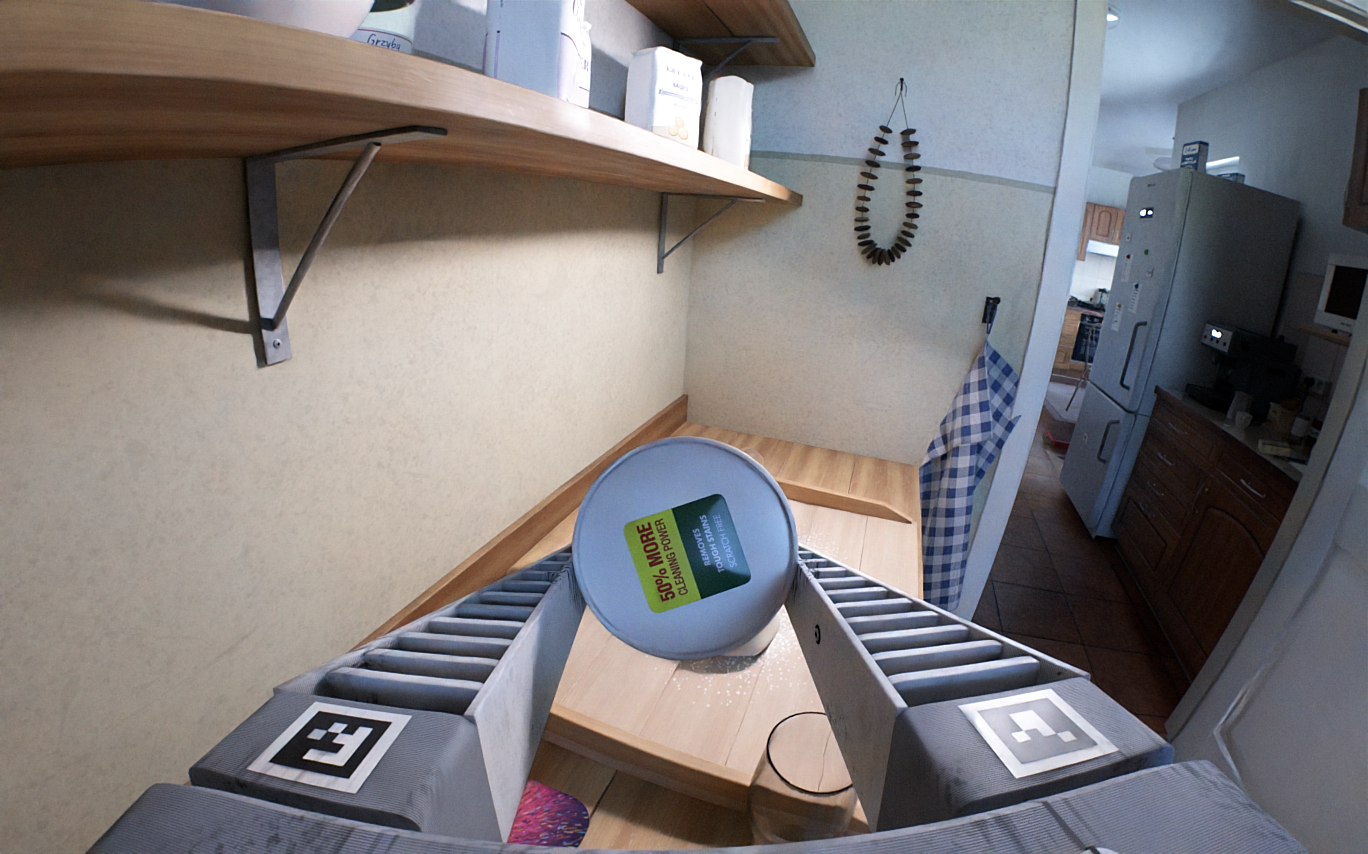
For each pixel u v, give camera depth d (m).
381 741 0.062
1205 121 2.436
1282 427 1.515
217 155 0.259
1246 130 2.025
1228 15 1.516
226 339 0.314
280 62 0.134
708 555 0.156
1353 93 1.219
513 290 0.643
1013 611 1.893
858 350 1.157
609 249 0.850
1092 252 5.788
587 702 0.514
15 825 0.142
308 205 0.356
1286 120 1.684
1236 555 1.343
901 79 0.903
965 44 0.882
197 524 0.307
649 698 0.529
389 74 0.179
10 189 0.150
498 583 0.131
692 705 0.525
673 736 0.486
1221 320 1.901
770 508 0.160
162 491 0.278
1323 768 0.642
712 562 0.155
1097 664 1.599
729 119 0.801
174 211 0.254
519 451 0.721
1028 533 2.459
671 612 0.153
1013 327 1.037
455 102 0.217
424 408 0.536
